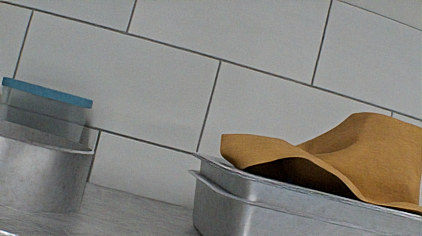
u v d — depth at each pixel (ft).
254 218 1.838
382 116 2.349
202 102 3.006
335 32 3.106
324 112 3.104
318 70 3.095
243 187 1.850
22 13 2.859
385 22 3.150
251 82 3.042
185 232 2.234
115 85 2.939
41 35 2.877
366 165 2.186
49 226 1.674
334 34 3.105
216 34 3.010
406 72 3.174
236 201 1.851
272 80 3.058
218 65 3.021
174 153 2.989
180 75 2.987
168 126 2.982
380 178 2.186
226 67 3.021
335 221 1.843
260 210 1.837
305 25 3.080
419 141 2.291
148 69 2.962
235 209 1.853
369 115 2.369
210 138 3.016
